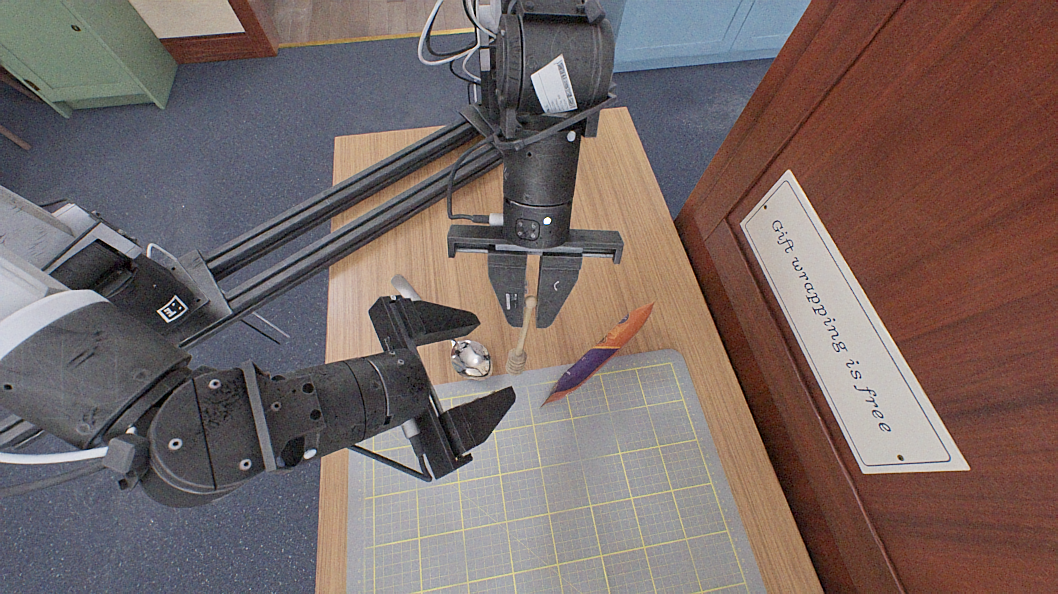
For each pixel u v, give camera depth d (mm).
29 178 1802
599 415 516
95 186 1788
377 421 268
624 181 690
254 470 197
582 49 250
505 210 323
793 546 458
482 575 439
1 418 1354
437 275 604
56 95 1864
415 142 681
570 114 728
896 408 350
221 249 582
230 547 1205
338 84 2108
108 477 1281
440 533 456
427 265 611
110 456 174
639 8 1857
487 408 342
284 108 2023
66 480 175
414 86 2111
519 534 457
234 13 1996
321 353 1471
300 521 1237
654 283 604
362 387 262
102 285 432
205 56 2140
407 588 433
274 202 1766
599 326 573
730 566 447
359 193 652
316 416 229
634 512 468
